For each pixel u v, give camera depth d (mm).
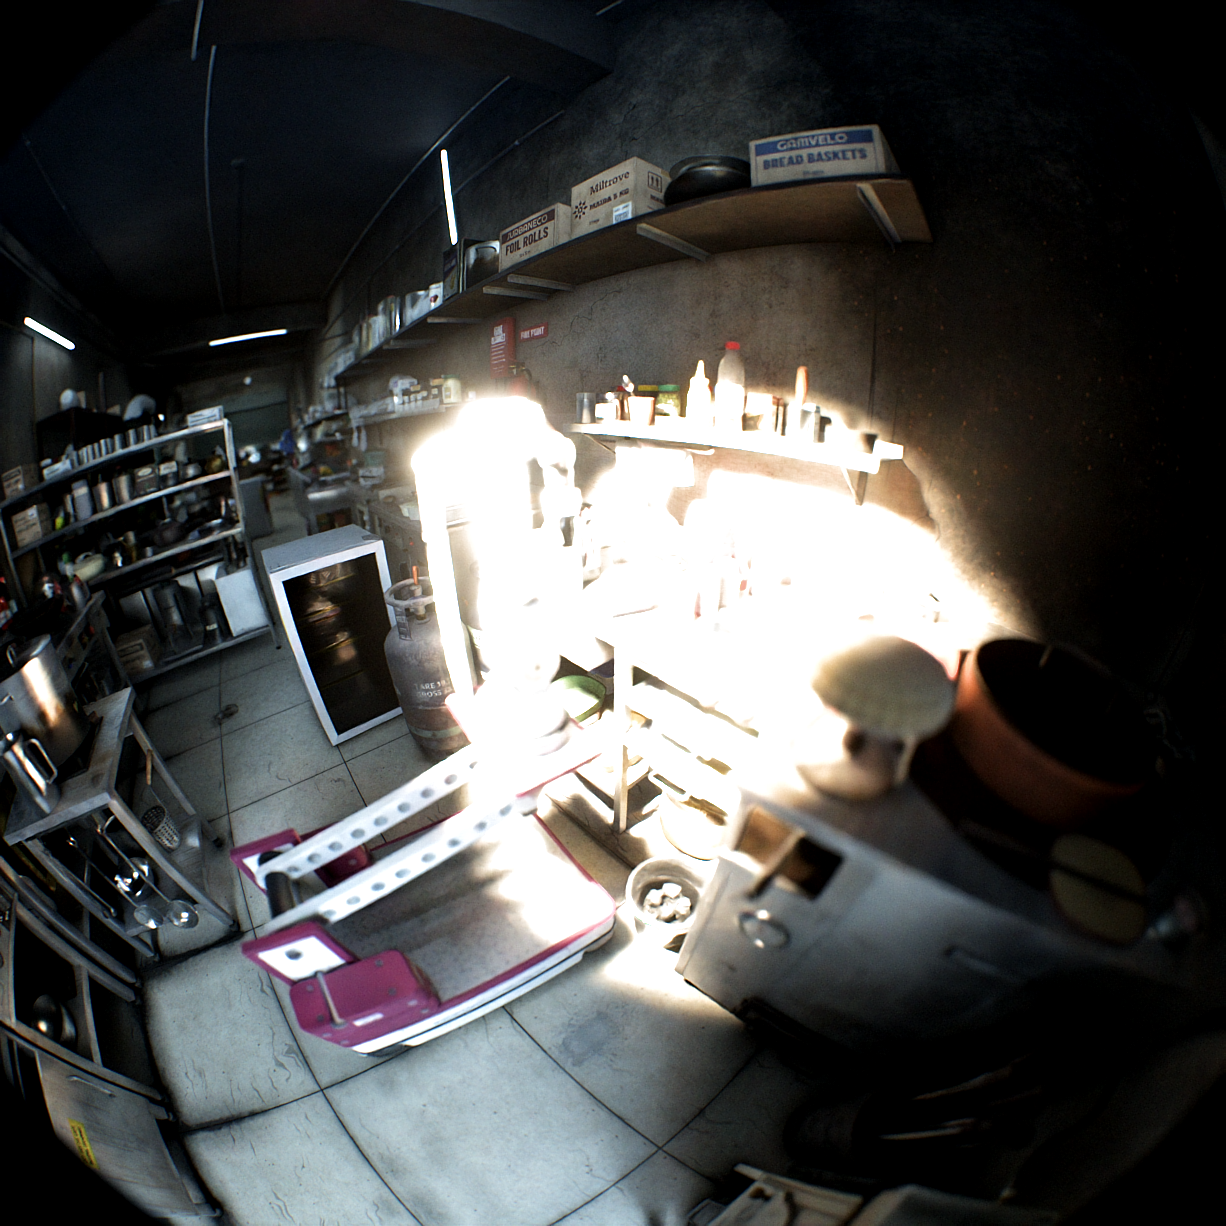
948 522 905
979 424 762
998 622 866
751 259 995
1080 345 487
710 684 850
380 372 3319
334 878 830
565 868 1025
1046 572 737
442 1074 601
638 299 1323
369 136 1301
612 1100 585
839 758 511
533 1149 443
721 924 643
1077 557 664
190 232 1417
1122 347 401
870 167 475
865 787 461
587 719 1594
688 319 1227
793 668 775
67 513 1117
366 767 1582
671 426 1132
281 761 1530
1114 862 244
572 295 1520
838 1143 286
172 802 1156
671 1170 394
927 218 554
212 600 2112
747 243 940
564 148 1205
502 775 766
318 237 2495
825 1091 536
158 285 1875
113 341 2102
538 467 2042
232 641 2113
